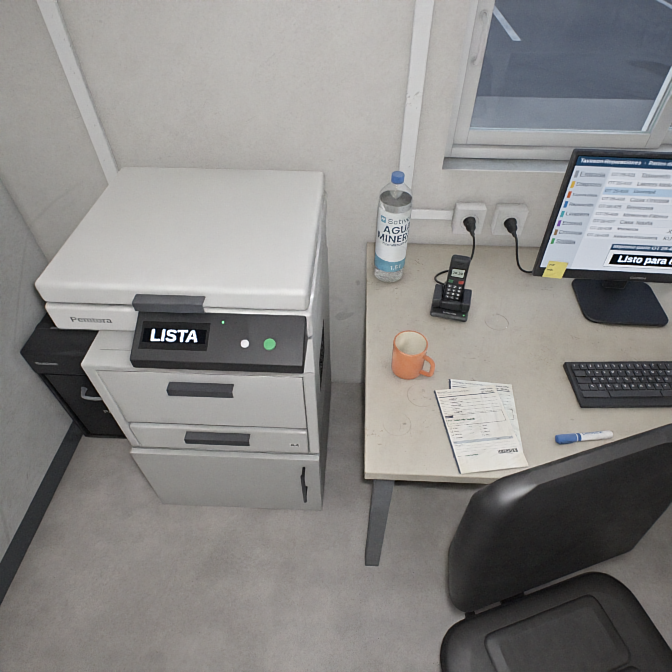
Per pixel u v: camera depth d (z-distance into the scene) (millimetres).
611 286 1318
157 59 1137
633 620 980
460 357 1165
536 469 685
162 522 1625
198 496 1571
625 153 1007
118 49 1125
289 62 1130
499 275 1385
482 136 1326
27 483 1550
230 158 1315
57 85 1191
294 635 1397
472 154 1349
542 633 958
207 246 1011
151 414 1253
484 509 677
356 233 1480
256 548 1567
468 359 1160
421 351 1116
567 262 1192
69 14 1076
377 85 1159
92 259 978
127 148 1306
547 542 762
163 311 928
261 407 1207
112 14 1073
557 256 1182
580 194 1072
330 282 1632
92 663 1347
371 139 1259
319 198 1154
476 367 1143
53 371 1511
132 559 1542
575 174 1042
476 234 1464
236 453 1371
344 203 1403
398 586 1489
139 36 1103
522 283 1360
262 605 1451
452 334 1219
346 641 1387
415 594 1474
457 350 1181
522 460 968
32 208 1462
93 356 1123
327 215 1436
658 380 1092
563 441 990
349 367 1969
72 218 1483
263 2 1044
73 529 1608
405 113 1195
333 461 1788
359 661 1353
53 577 1503
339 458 1796
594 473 687
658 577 1511
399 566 1530
